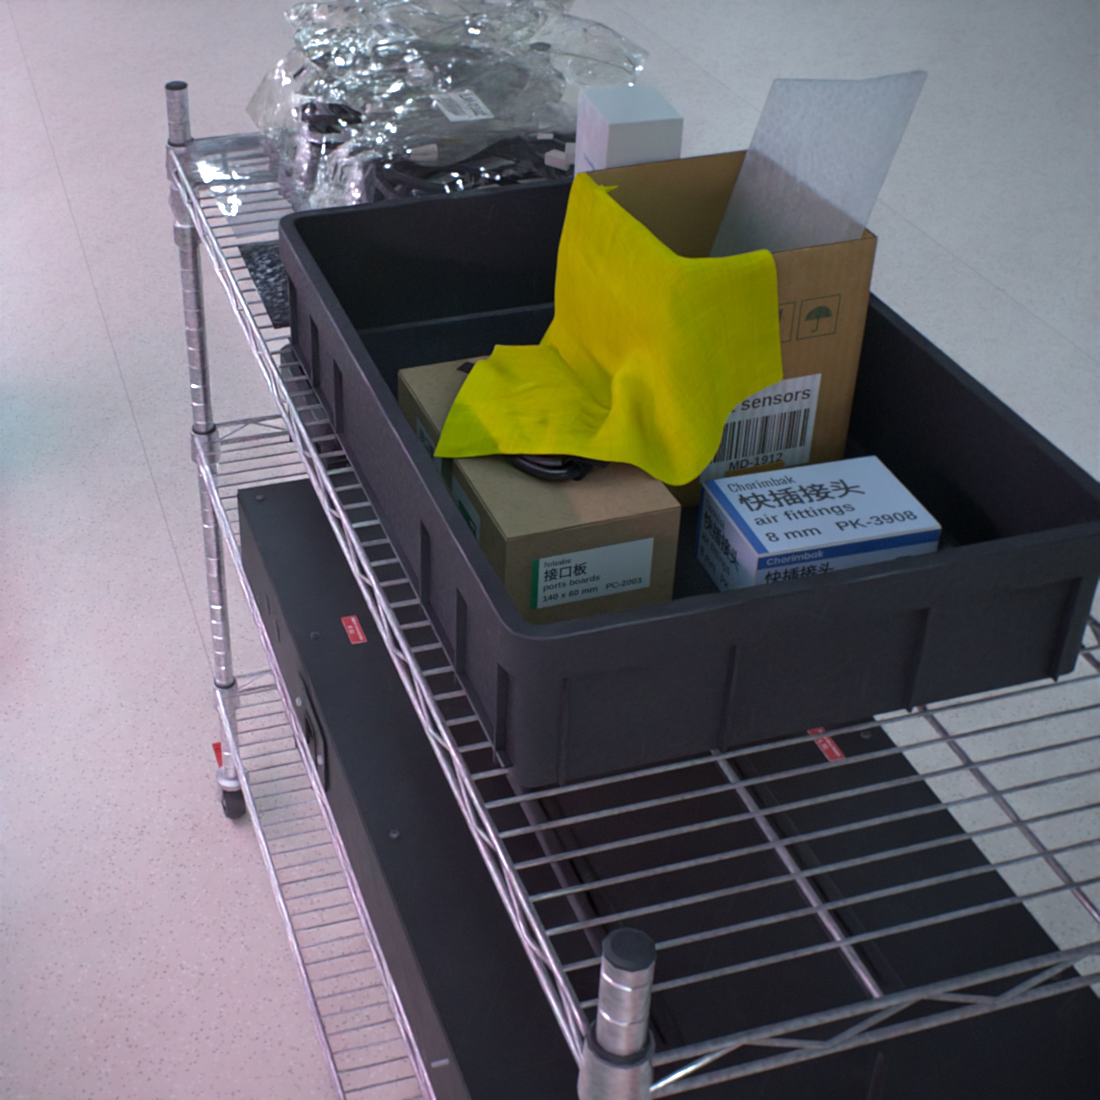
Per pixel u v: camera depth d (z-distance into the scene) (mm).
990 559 958
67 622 2812
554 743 955
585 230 1224
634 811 1329
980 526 1130
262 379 3511
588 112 1286
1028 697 2601
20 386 3505
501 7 5684
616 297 1177
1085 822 2368
